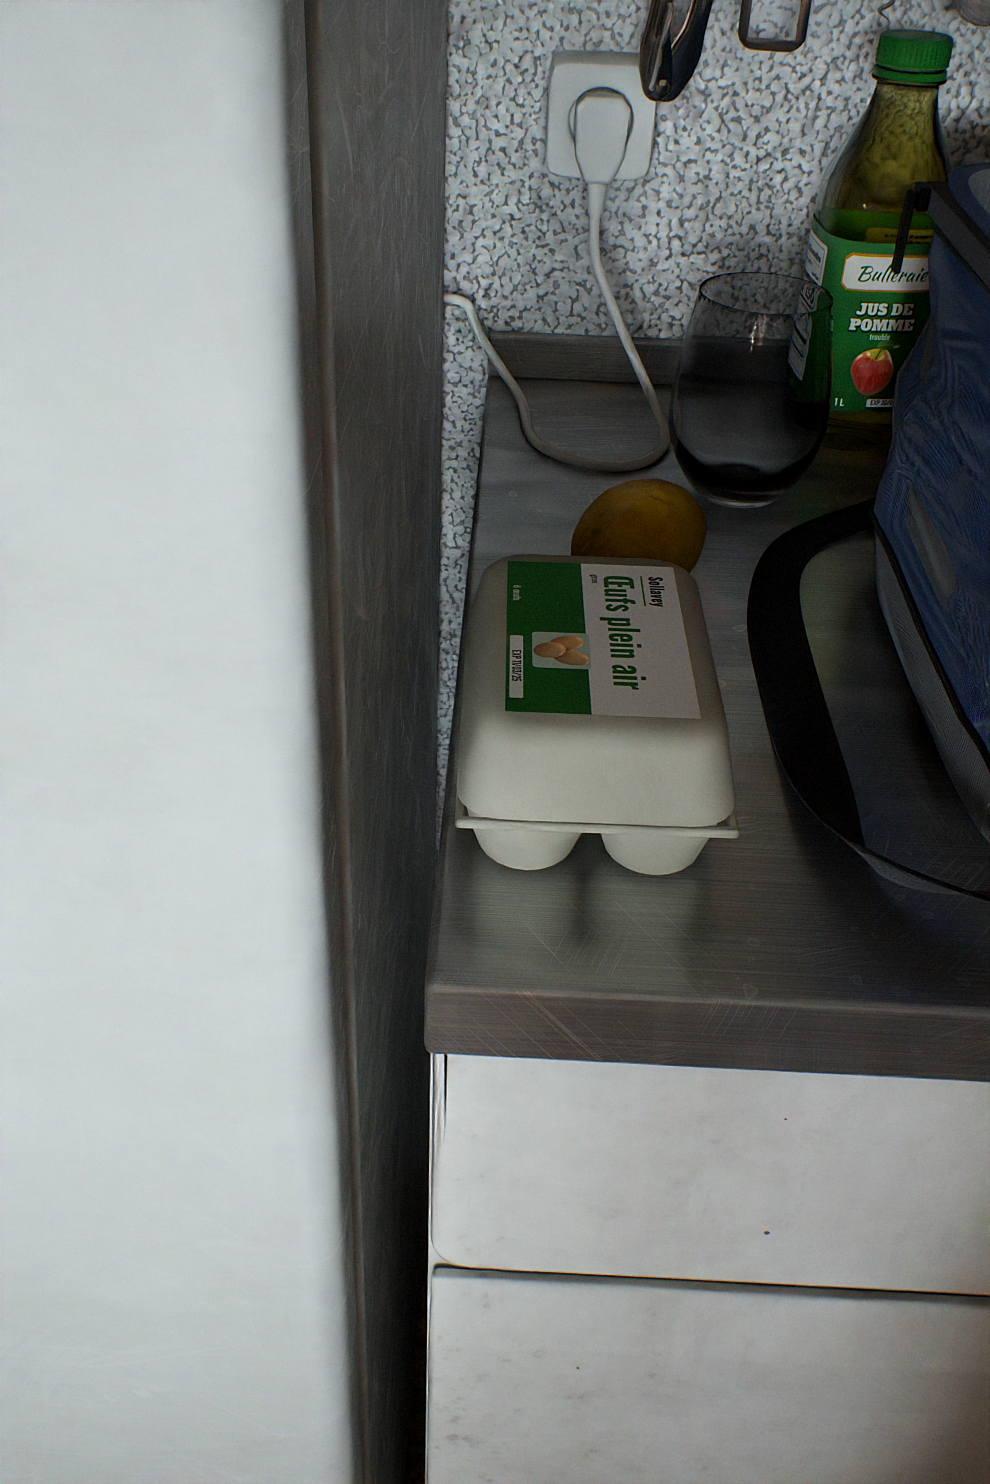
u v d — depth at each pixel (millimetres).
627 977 494
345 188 402
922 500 645
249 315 321
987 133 873
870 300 815
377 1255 737
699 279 933
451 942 506
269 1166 503
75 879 424
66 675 380
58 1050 470
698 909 525
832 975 498
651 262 927
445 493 1032
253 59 291
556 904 524
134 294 318
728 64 855
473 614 600
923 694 621
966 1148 562
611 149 828
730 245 919
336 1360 584
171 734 391
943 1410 677
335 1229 535
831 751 609
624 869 542
